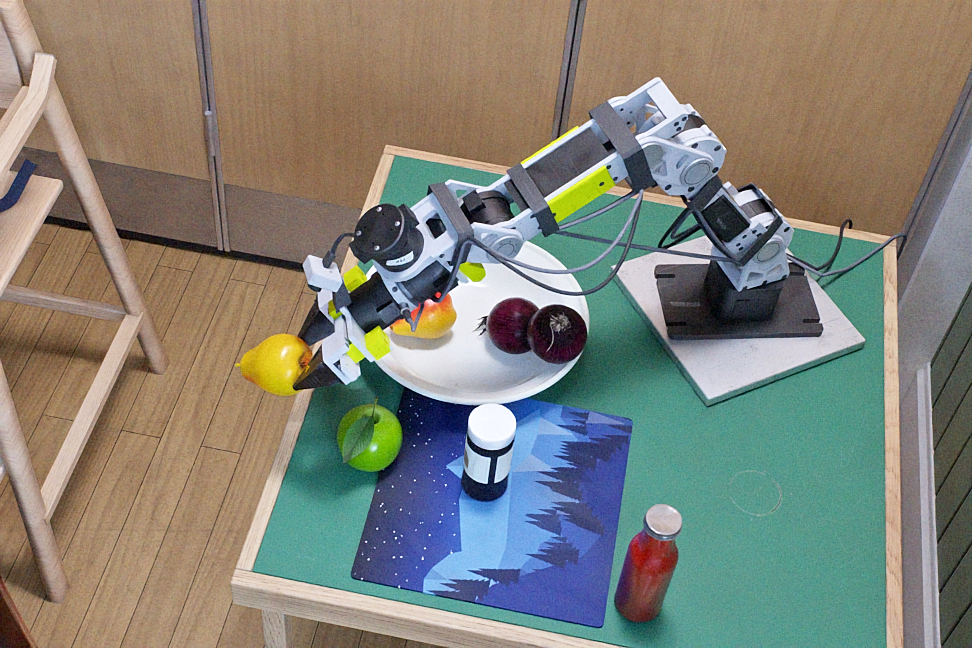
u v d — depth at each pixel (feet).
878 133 7.464
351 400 5.665
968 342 7.762
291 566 5.137
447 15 7.393
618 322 6.062
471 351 5.855
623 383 5.838
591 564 5.233
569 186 4.885
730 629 5.111
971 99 7.099
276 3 7.538
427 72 7.708
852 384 5.936
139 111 8.330
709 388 5.787
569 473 5.500
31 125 6.215
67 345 8.635
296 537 5.220
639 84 7.506
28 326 8.709
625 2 7.130
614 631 5.067
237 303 8.972
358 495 5.365
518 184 4.967
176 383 8.508
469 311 6.003
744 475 5.575
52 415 8.278
